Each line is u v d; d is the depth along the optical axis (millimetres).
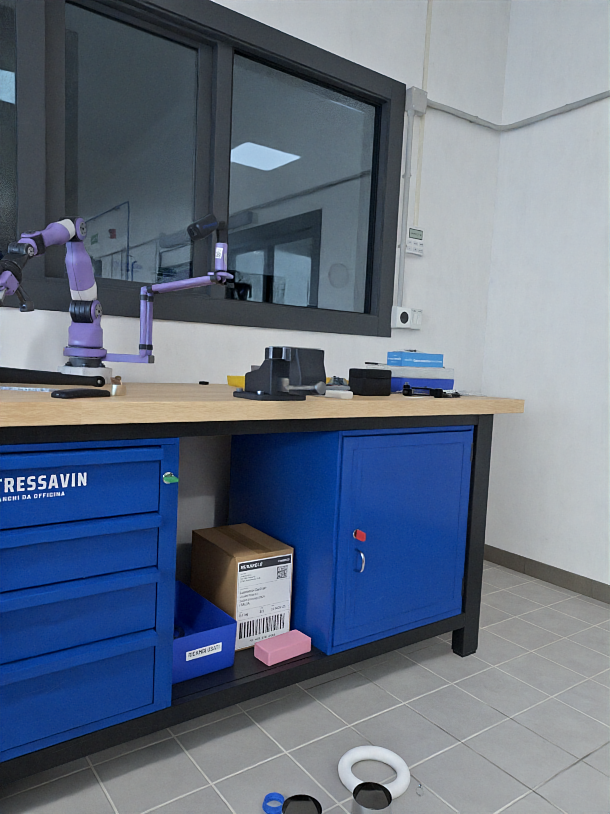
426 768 1515
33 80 1838
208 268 2251
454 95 2837
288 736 1613
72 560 1269
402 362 2202
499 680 1951
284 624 1806
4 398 1209
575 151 2741
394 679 1924
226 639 1614
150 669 1397
